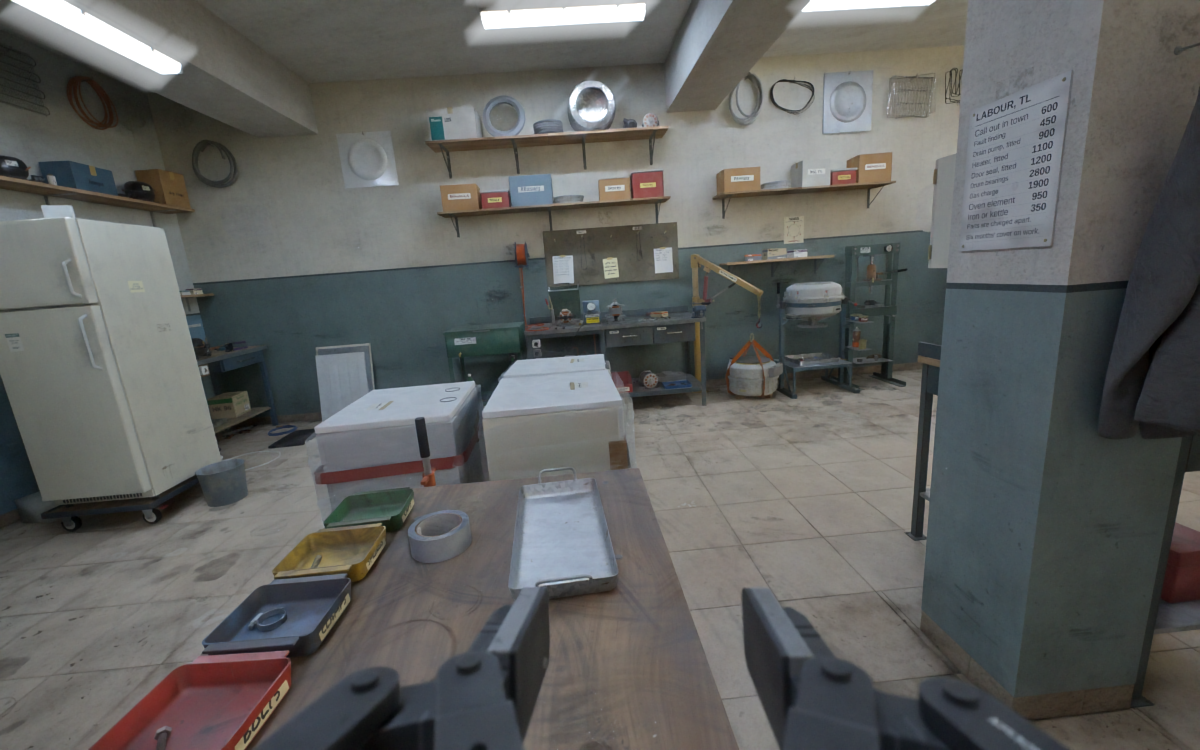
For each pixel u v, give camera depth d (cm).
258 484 347.0
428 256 483.4
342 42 377.6
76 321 265.0
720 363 522.5
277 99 393.0
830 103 472.7
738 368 459.8
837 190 490.3
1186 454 122.6
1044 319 115.6
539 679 12.2
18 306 261.8
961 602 149.3
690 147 475.9
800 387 498.0
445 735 6.9
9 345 265.6
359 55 400.5
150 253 304.5
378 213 472.7
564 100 461.1
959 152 136.3
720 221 492.0
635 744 49.3
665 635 63.6
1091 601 127.8
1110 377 108.5
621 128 468.9
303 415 509.4
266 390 492.9
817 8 363.3
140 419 288.2
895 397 440.3
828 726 6.8
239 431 481.5
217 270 475.3
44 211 281.6
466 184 446.8
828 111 474.6
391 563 85.0
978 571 141.7
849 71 468.2
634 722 51.7
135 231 295.2
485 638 11.5
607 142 470.8
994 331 129.7
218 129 450.1
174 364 315.8
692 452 346.5
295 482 345.6
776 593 193.8
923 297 519.9
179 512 310.2
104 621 207.5
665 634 63.8
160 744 51.9
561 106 462.0
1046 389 116.6
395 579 80.2
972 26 128.7
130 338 286.0
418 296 490.9
